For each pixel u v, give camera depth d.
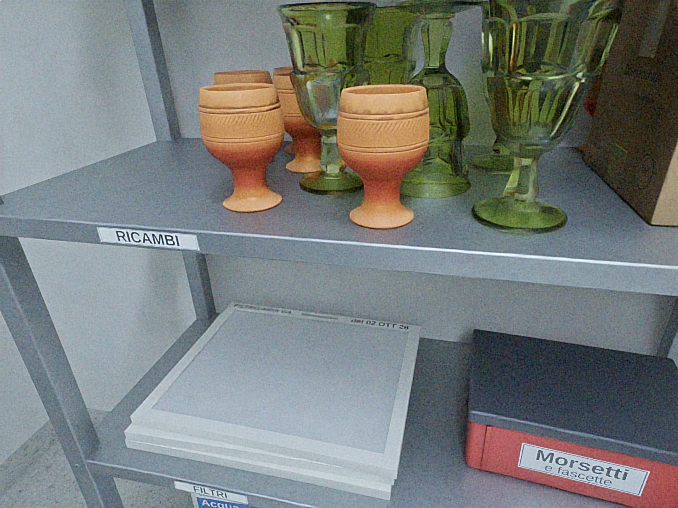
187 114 0.889
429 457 0.692
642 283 0.373
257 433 0.675
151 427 0.714
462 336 0.971
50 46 0.894
